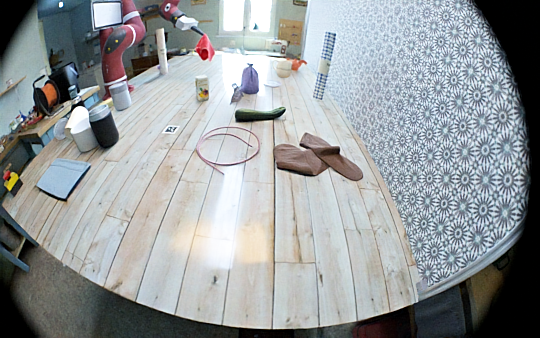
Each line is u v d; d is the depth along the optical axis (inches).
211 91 30.89
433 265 7.96
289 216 13.42
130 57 113.84
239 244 11.61
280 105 27.56
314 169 17.07
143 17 91.75
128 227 11.52
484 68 3.69
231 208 13.68
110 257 9.53
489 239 3.77
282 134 21.43
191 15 95.55
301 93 32.62
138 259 9.92
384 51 15.09
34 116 30.73
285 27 99.67
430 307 12.40
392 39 13.10
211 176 15.95
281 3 89.13
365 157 19.37
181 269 9.96
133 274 9.09
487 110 4.36
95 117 15.20
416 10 8.05
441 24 6.02
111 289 7.93
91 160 16.47
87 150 17.55
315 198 14.76
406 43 11.14
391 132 15.64
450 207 7.70
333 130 23.18
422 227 10.23
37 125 26.44
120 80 29.76
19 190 11.07
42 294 21.17
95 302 28.15
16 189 10.55
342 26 25.13
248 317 8.18
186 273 9.81
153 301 8.12
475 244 4.80
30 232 8.29
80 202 12.28
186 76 38.75
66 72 32.37
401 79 13.17
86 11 73.48
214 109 25.44
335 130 23.23
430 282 7.62
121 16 23.79
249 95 29.92
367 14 16.50
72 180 13.33
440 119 8.92
